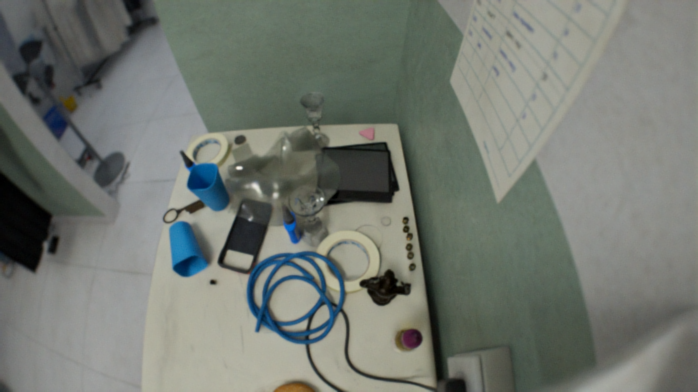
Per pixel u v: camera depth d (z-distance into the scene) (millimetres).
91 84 2245
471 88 328
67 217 1274
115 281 1188
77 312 1045
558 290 183
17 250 710
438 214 489
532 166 221
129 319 1093
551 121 189
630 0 85
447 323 435
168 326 434
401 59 702
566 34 151
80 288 1125
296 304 479
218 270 503
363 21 602
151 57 2408
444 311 453
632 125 111
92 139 1758
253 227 550
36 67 716
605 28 113
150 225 1387
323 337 444
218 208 554
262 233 534
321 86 765
